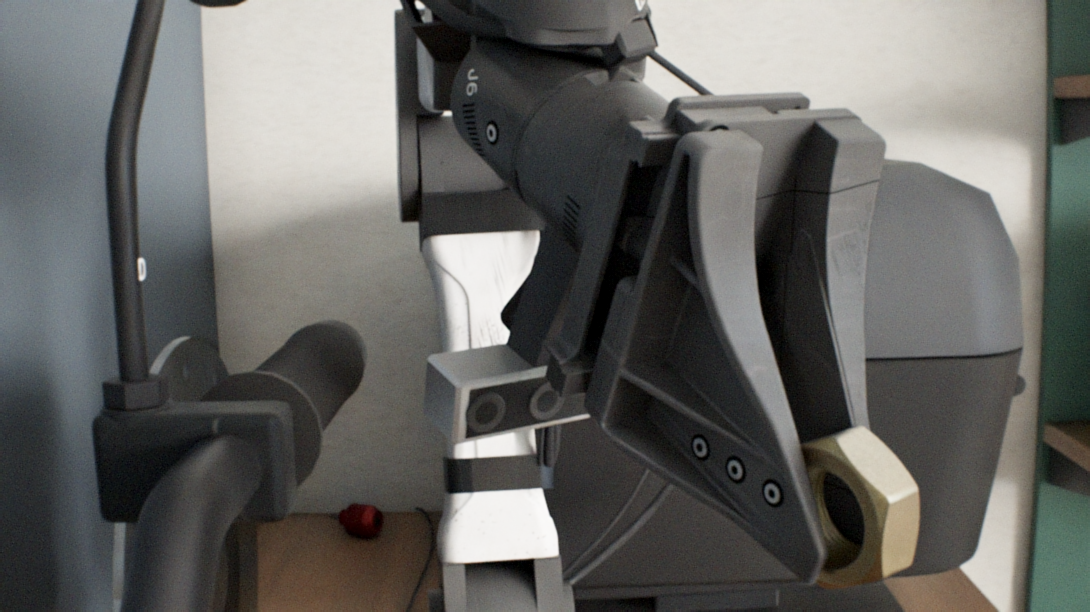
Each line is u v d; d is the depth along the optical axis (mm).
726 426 351
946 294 802
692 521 839
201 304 1235
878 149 352
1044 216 1269
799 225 362
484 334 709
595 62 410
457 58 456
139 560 294
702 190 324
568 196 385
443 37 441
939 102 1251
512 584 706
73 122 892
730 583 855
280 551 1191
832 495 360
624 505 778
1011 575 1334
